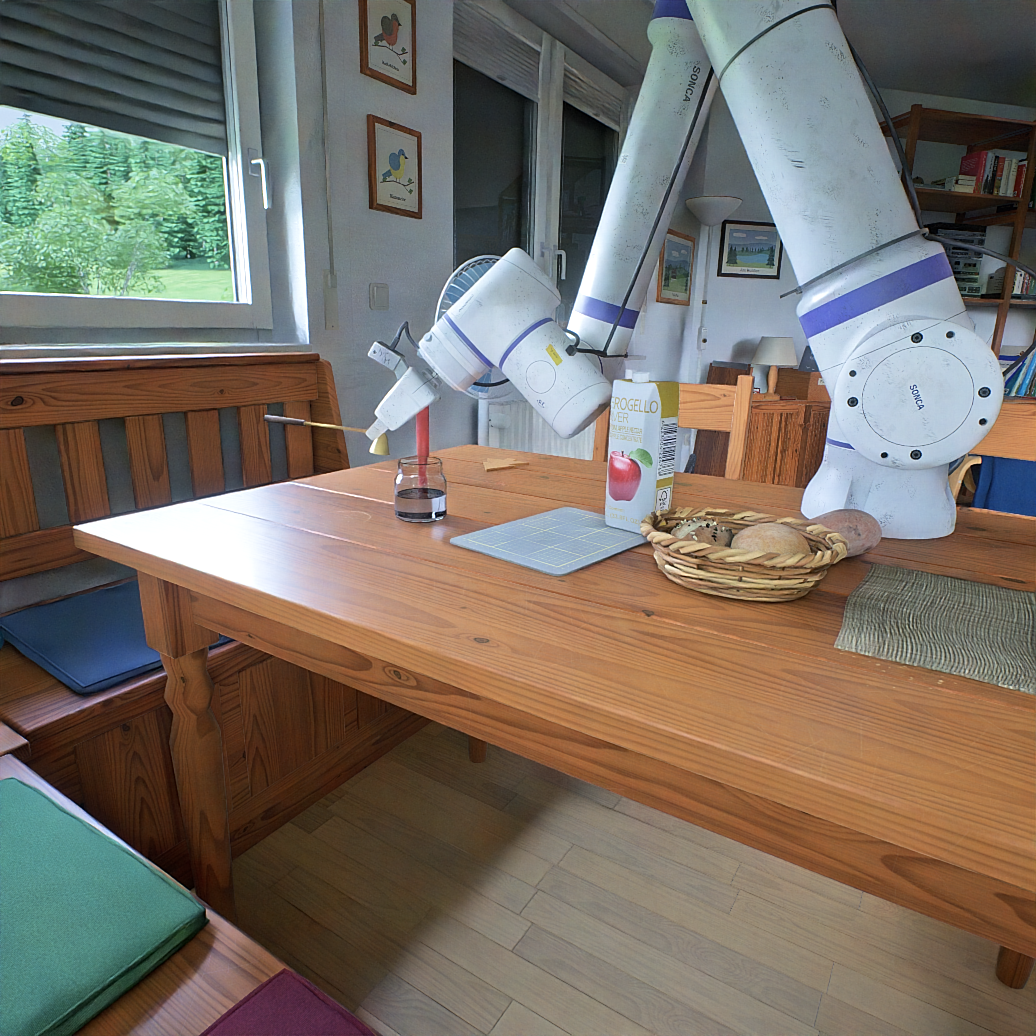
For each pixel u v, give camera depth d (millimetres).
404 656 582
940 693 507
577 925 1186
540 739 621
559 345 914
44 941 580
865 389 723
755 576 651
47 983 543
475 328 926
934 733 456
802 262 764
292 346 1841
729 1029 1009
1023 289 4281
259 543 821
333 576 719
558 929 1178
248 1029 521
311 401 1865
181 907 630
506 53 2584
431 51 2106
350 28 1840
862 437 735
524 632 597
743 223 4310
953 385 689
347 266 1974
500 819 1443
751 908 1228
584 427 968
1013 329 4956
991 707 489
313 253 1866
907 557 823
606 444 1805
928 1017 1029
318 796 1480
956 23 3353
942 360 688
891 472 895
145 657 1107
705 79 892
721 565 661
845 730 458
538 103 2804
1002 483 2945
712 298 4420
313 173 1822
